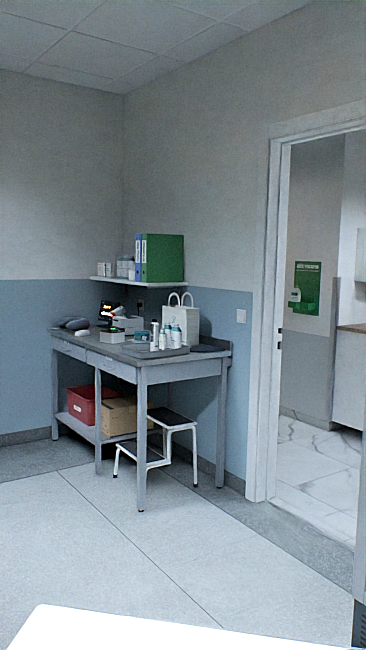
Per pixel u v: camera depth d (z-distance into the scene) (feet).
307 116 8.587
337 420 14.400
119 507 9.971
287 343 15.646
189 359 9.955
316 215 14.461
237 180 10.165
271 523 9.492
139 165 13.177
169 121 11.966
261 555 8.473
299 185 14.904
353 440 13.876
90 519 9.502
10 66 11.676
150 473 11.538
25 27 9.618
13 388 12.888
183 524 9.394
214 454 11.288
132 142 13.397
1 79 11.881
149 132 12.698
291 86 8.893
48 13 9.032
